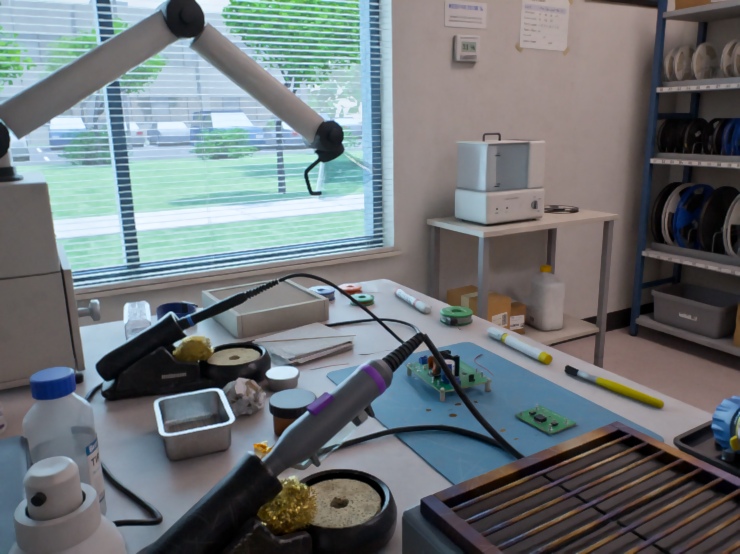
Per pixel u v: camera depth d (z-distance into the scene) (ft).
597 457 1.492
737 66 8.616
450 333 3.068
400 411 2.248
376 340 2.991
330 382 2.524
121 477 1.875
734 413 1.853
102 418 2.253
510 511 1.295
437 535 1.237
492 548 1.144
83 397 2.429
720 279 10.327
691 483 1.381
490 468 1.873
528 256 9.624
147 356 2.380
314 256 7.769
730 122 8.832
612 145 10.031
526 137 9.115
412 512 1.311
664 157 9.766
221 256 7.535
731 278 10.160
